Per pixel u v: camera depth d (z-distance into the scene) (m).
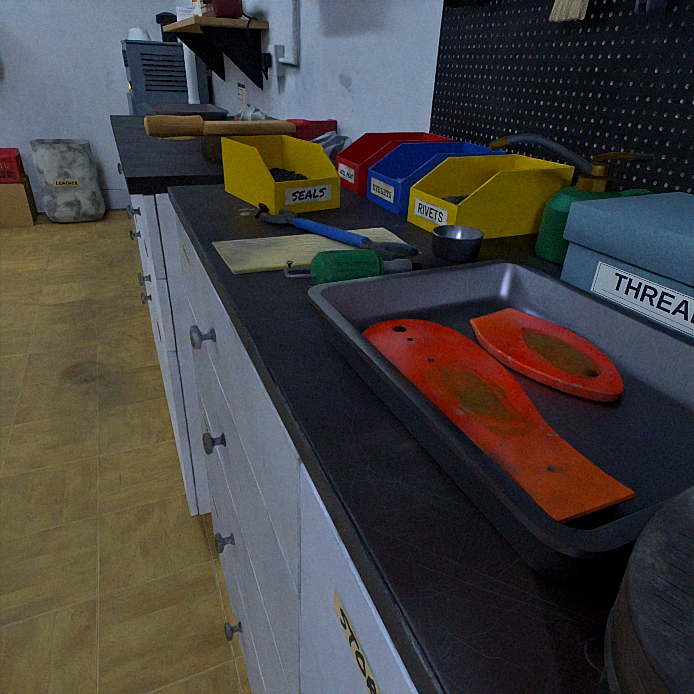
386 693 0.225
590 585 0.201
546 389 0.314
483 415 0.274
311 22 1.398
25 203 3.364
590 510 0.219
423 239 0.593
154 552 1.219
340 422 0.285
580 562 0.186
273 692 0.581
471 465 0.209
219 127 0.957
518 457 0.246
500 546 0.215
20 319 2.248
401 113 1.046
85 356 1.993
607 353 0.350
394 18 1.017
